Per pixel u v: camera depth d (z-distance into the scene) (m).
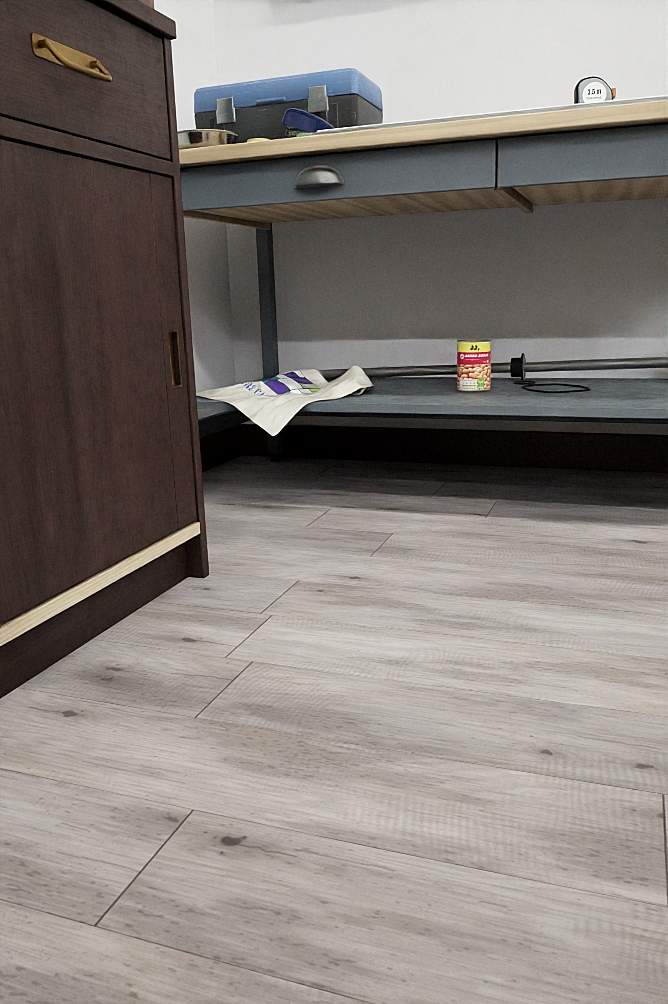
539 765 0.789
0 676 0.954
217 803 0.745
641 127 1.346
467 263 2.065
